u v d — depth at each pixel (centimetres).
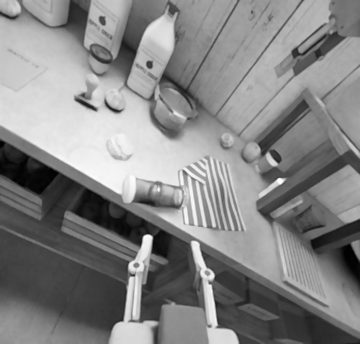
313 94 74.2
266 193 70.6
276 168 103.7
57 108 45.1
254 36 71.4
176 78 85.4
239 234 58.8
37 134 39.2
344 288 78.2
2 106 38.1
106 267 84.3
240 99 86.5
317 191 110.6
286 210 69.4
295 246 70.3
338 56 70.8
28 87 43.6
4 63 43.1
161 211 46.8
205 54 77.8
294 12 65.8
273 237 68.2
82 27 68.3
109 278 100.5
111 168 45.0
